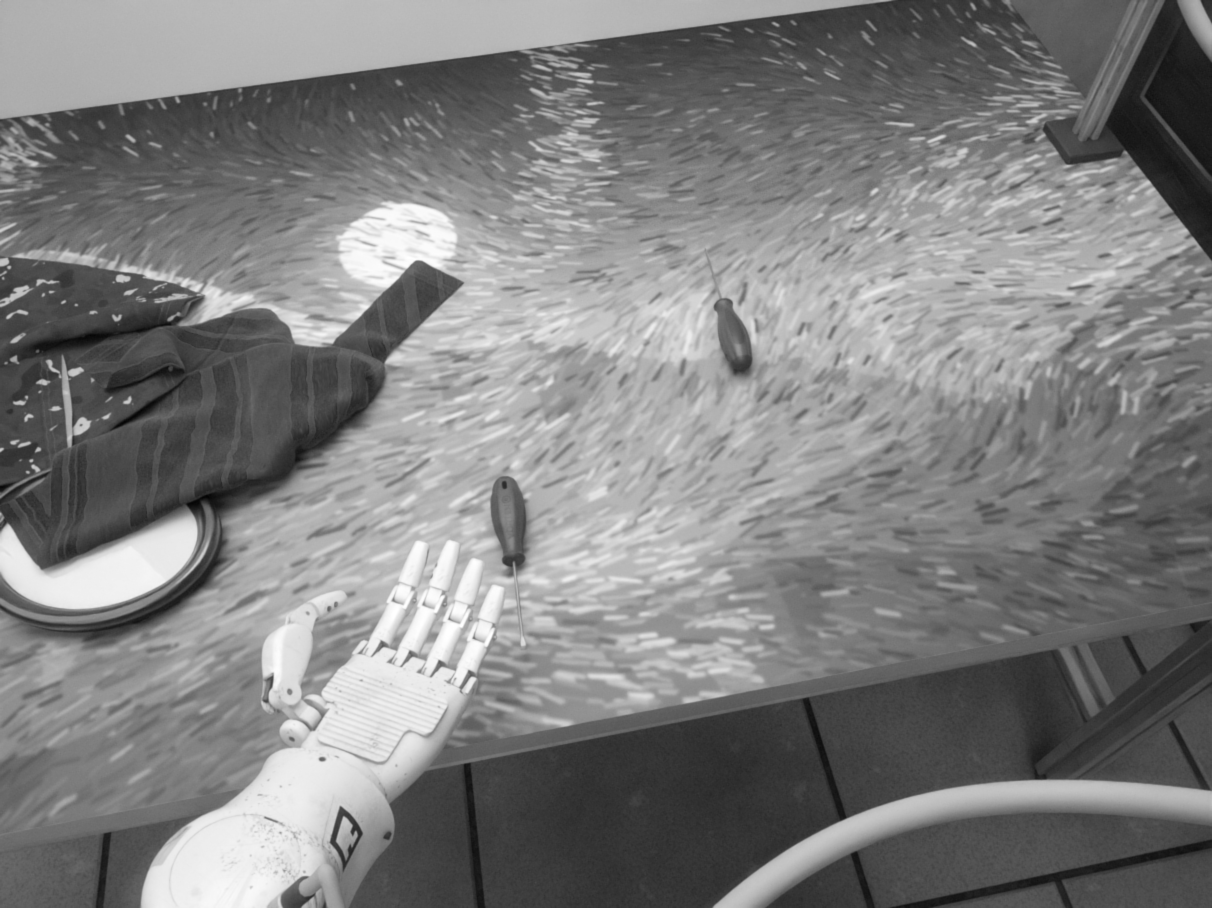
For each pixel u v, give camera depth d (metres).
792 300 0.880
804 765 1.328
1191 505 0.745
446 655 0.595
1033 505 0.749
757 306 0.877
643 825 1.288
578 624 0.702
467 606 0.614
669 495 0.763
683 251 0.920
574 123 1.037
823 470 0.773
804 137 1.013
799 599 0.709
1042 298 0.873
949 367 0.830
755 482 0.768
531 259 0.920
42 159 1.028
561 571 0.727
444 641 0.600
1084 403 0.804
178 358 0.828
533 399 0.823
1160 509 0.744
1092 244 0.910
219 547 0.735
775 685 0.672
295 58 1.075
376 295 0.898
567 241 0.933
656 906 1.231
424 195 0.977
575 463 0.784
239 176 1.002
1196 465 0.766
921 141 1.004
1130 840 1.260
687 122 1.033
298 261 0.927
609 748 1.349
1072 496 0.752
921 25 1.124
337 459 0.793
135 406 0.812
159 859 0.414
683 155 1.001
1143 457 0.771
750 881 0.203
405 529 0.752
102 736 0.664
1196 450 0.774
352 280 0.911
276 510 0.766
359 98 1.074
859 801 1.298
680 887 1.243
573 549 0.738
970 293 0.879
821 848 0.208
